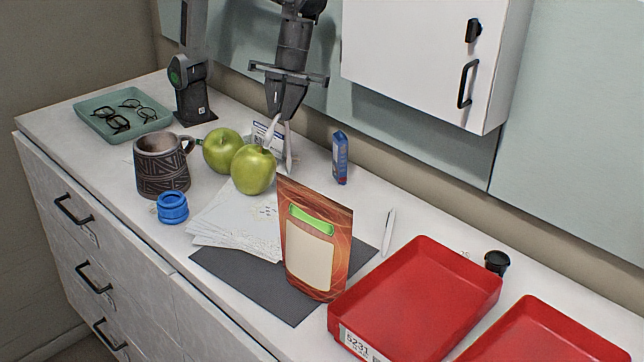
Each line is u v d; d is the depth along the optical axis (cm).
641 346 86.8
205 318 96.9
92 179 120.3
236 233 103.4
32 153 135.3
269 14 124.8
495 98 86.0
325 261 88.0
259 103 145.0
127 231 111.4
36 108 154.1
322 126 130.7
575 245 95.7
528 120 90.1
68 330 193.4
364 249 103.2
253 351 88.5
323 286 90.5
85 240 132.4
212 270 98.1
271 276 97.1
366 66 99.4
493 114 87.9
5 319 174.2
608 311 92.5
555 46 82.3
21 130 141.3
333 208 83.3
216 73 153.7
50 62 151.7
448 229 108.9
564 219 92.6
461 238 106.8
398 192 118.5
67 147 130.6
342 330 83.8
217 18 139.4
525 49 85.8
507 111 91.3
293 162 127.1
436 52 87.8
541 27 82.7
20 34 143.4
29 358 185.1
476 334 88.2
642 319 91.2
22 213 163.8
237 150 117.8
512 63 85.2
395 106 109.1
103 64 162.7
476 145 99.2
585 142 84.8
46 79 152.8
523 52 86.2
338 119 122.4
